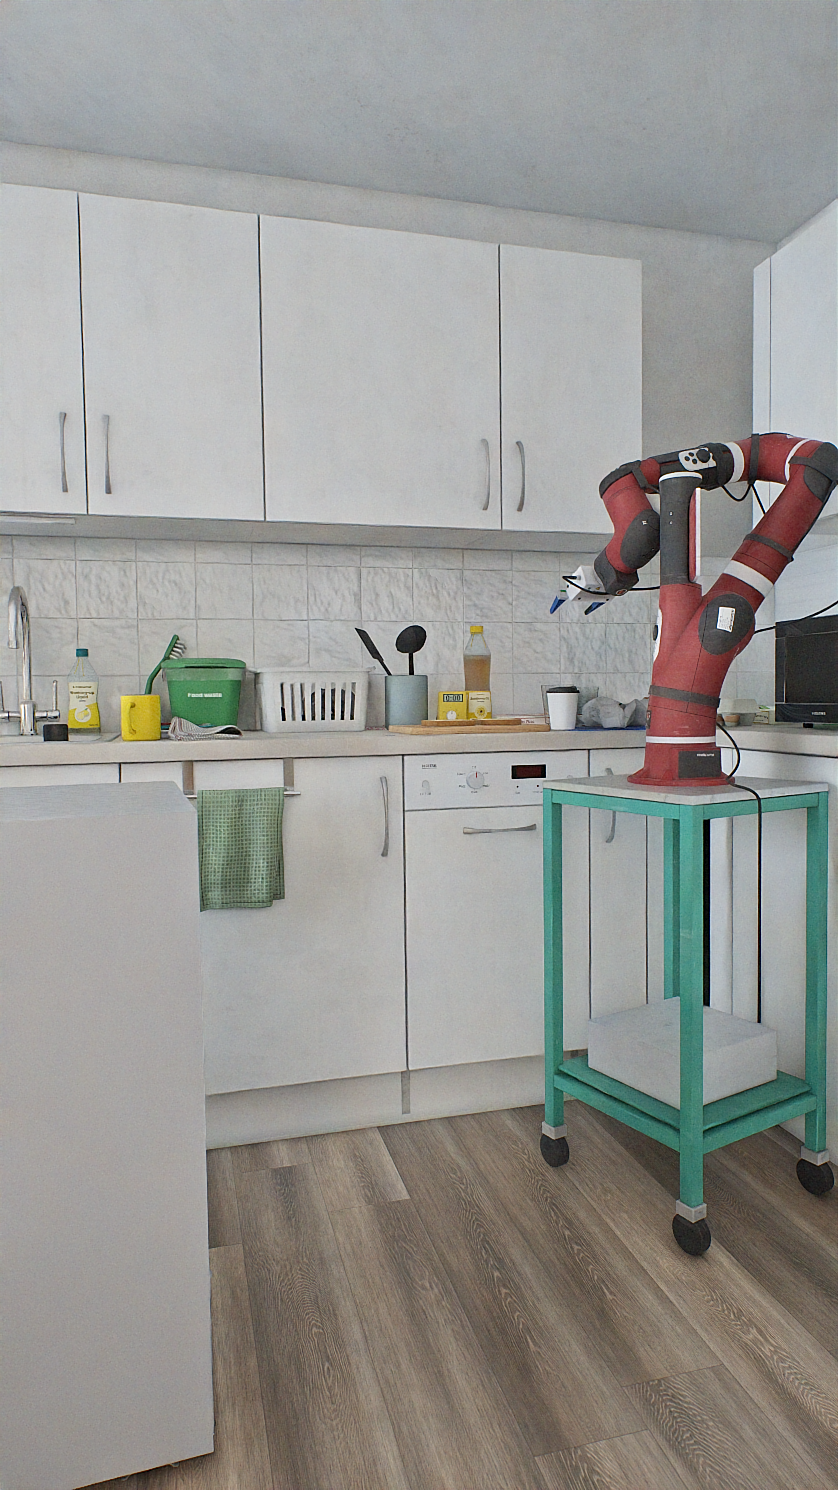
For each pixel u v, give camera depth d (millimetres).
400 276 2302
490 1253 1674
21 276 2077
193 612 2506
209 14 1921
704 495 2905
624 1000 2254
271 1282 1599
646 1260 1648
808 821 1831
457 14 1930
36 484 2103
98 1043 1153
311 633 2592
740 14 1941
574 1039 2223
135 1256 1178
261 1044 2026
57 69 2083
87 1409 1167
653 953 2269
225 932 1996
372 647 2472
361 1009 2082
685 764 1806
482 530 2406
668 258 2839
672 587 1837
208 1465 1219
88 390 2124
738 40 2018
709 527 2914
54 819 1127
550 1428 1273
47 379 2100
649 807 1701
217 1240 1725
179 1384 1202
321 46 2020
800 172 2534
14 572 2386
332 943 2058
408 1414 1301
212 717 2350
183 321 2172
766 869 2078
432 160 2455
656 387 2846
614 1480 1187
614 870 2232
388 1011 2099
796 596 2875
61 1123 1143
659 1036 1848
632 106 2240
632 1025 1911
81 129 2302
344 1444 1250
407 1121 2194
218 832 1918
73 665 2432
